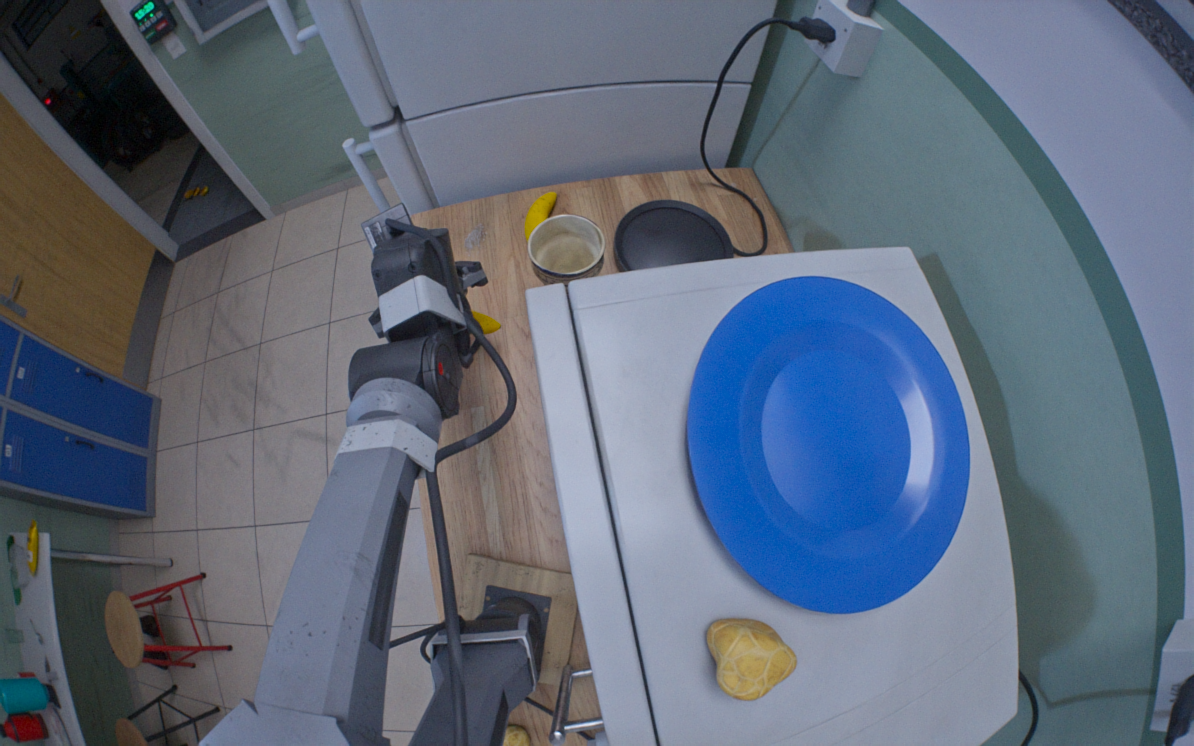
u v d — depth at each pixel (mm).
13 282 576
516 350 572
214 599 1215
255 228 1796
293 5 876
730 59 384
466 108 510
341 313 1613
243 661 1143
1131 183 106
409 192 632
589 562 240
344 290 1649
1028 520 257
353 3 314
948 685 199
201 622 1173
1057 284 206
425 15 356
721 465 239
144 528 1277
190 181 2007
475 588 460
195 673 1088
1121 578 138
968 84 225
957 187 290
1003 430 291
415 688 1175
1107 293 156
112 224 1187
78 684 622
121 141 1820
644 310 289
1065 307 202
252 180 1542
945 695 197
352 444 191
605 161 667
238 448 1424
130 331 1386
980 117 229
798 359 273
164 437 1426
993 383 300
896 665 210
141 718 900
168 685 1038
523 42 428
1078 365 196
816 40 357
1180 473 93
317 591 125
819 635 221
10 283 558
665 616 228
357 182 1824
